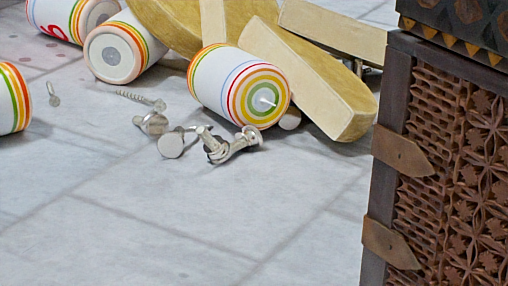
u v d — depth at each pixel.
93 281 0.559
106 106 0.778
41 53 0.876
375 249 0.437
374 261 0.442
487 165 0.372
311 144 0.731
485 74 0.361
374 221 0.433
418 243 0.415
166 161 0.696
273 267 0.579
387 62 0.403
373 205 0.433
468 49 0.370
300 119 0.751
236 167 0.692
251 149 0.719
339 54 0.837
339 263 0.586
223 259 0.585
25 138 0.720
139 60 0.799
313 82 0.725
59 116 0.757
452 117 0.385
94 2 0.861
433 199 0.401
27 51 0.879
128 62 0.801
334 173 0.690
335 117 0.705
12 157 0.692
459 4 0.366
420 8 0.384
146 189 0.658
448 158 0.388
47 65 0.851
